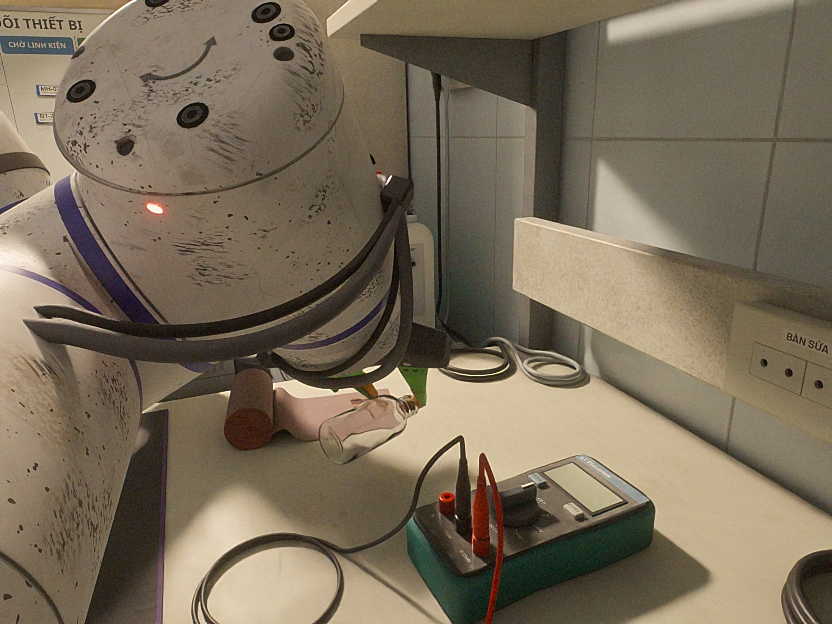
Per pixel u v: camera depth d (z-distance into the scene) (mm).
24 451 115
